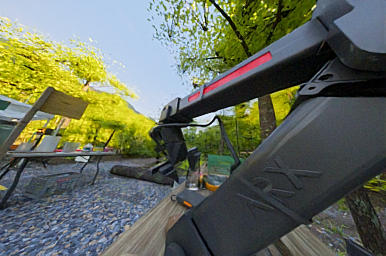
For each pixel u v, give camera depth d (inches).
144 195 46.36
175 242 3.44
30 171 73.30
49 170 78.77
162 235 7.20
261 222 2.20
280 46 3.12
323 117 2.03
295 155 2.15
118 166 78.29
